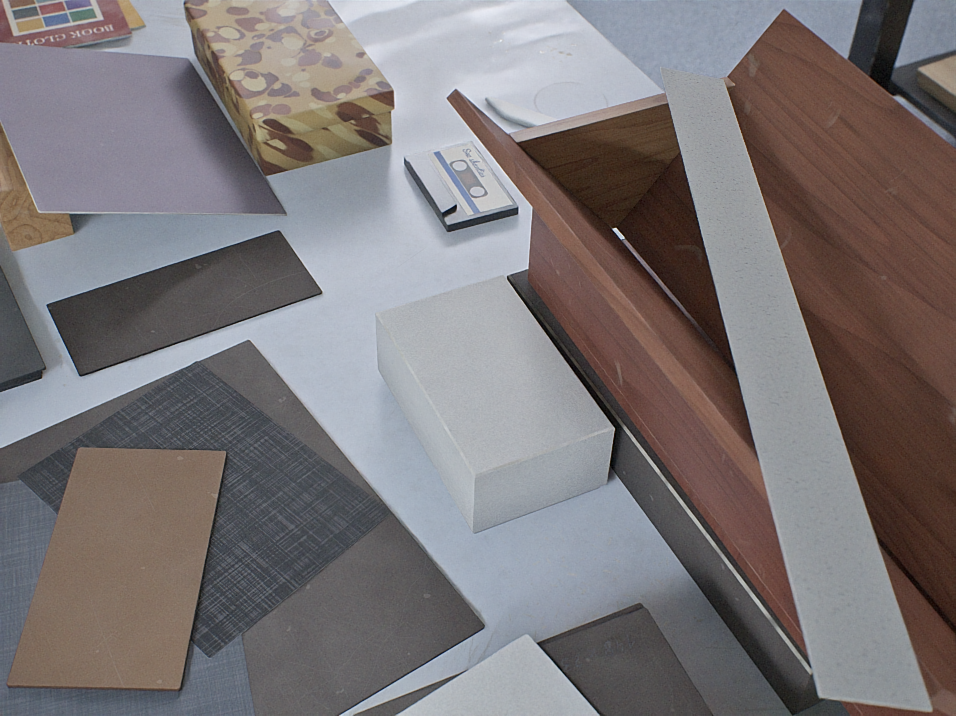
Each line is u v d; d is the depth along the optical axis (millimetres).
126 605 768
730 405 647
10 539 805
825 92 810
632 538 820
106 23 1234
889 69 2390
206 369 913
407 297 977
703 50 2770
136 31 1237
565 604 783
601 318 813
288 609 774
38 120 1029
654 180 888
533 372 834
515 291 891
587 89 1185
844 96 800
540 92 1179
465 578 795
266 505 828
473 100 1167
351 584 787
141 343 932
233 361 921
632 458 815
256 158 1087
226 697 730
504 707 648
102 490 830
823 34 2829
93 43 1213
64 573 783
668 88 832
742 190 750
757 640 735
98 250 1007
